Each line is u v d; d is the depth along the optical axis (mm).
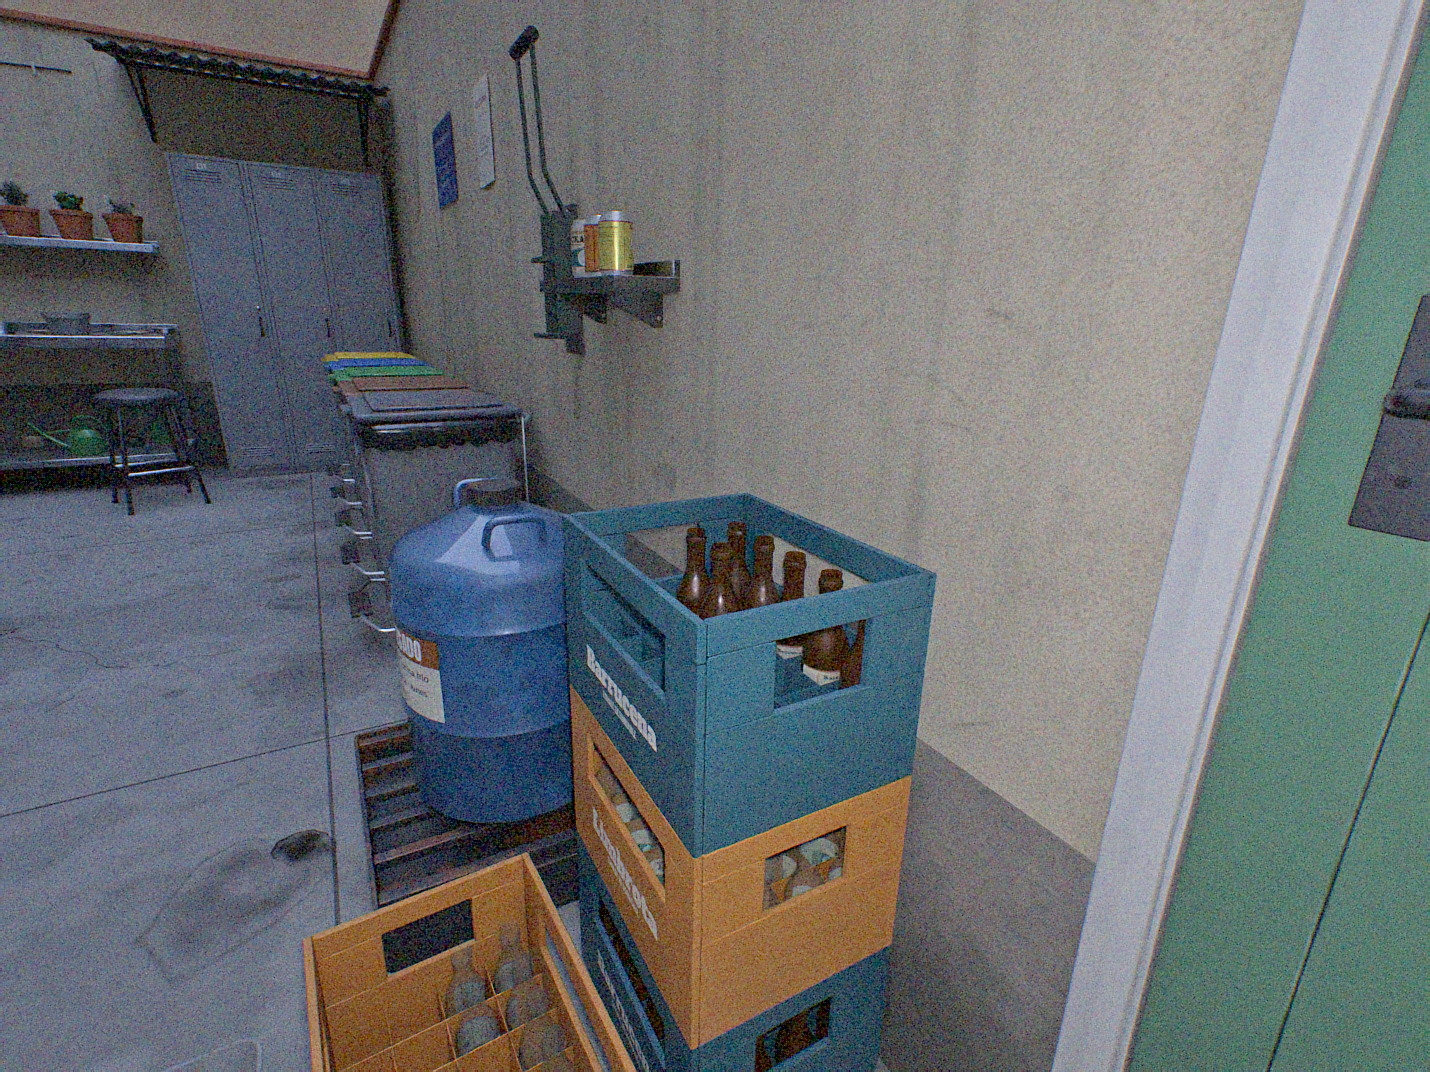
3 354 4103
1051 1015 773
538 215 1978
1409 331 455
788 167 978
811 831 794
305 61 4349
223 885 1358
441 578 1190
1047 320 669
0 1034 1090
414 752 1371
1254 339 513
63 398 4273
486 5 2138
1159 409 592
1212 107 533
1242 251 513
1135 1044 693
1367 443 479
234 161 3991
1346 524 495
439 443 2029
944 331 777
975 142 713
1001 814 795
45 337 3715
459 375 3363
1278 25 494
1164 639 597
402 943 1175
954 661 829
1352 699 505
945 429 794
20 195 3872
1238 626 560
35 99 3891
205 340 4149
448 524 1288
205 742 1791
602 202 1567
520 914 1096
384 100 4252
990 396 736
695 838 710
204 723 1870
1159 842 628
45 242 3880
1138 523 619
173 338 4194
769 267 1048
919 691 817
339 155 4579
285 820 1527
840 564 906
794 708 728
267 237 4153
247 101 4297
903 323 829
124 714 1907
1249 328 515
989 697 791
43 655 2212
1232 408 531
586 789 1045
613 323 1605
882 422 881
